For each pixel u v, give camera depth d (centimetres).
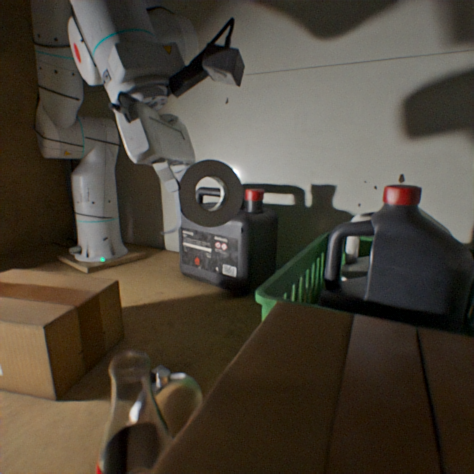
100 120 93.3
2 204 110.4
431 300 40.7
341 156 81.1
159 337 61.0
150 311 71.0
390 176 77.1
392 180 77.1
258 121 88.9
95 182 93.9
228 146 95.0
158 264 101.1
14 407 44.0
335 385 20.3
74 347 47.5
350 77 75.9
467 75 66.0
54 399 44.9
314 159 84.4
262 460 15.2
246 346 24.3
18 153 112.7
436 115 70.0
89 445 38.4
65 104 83.6
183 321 66.9
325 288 51.8
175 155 48.5
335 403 18.8
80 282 56.0
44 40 76.0
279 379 20.7
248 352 23.6
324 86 79.0
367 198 80.6
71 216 132.8
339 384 20.4
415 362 22.3
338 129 79.9
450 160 70.8
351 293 47.2
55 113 83.8
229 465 15.0
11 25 101.2
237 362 22.4
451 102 68.3
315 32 77.1
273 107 86.1
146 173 112.0
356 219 62.0
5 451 37.5
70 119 86.5
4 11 98.8
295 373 21.3
